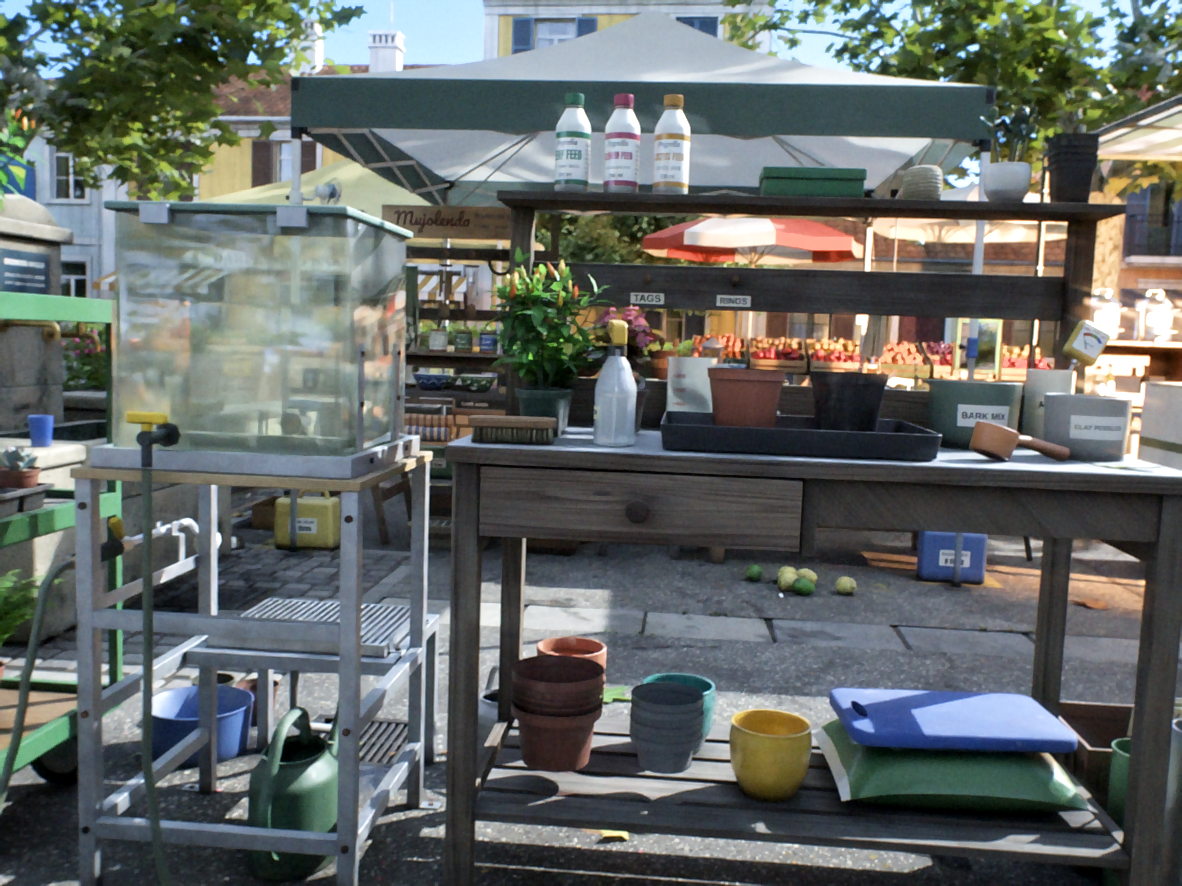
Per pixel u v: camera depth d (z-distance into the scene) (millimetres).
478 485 1793
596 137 7032
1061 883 2118
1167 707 1726
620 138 2145
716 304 2255
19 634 3439
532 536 1780
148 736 1838
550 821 1842
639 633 3807
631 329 2093
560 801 1903
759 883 2077
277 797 2009
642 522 1762
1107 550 5805
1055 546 2212
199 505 2332
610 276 2269
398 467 2041
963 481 1707
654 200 2106
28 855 2088
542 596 4329
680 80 4992
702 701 1920
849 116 4583
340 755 1859
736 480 1742
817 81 4824
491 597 4283
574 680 2038
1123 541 1893
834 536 5946
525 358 1917
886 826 1848
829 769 2107
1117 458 1867
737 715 1992
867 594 4564
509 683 2344
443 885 2028
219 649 2253
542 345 1990
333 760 2130
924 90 4550
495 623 3902
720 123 4632
